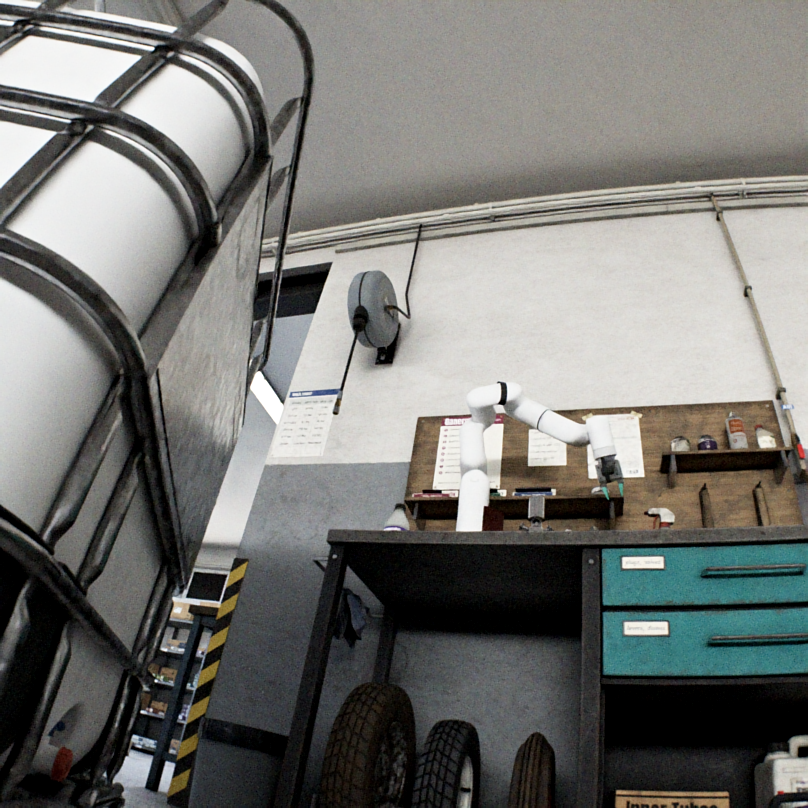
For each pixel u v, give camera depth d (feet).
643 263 9.191
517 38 8.602
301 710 4.483
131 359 1.690
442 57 9.083
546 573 5.216
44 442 1.459
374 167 11.101
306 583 7.425
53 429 1.492
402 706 5.066
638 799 4.249
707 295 8.394
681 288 8.629
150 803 5.622
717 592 4.078
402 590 6.167
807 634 3.556
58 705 1.918
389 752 5.105
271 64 9.557
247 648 7.077
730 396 7.250
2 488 1.316
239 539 28.882
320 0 8.512
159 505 2.578
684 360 7.813
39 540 1.316
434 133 10.307
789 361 7.274
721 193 9.742
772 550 4.119
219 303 2.473
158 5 8.510
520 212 10.951
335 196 11.799
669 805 4.150
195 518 3.417
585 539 4.633
